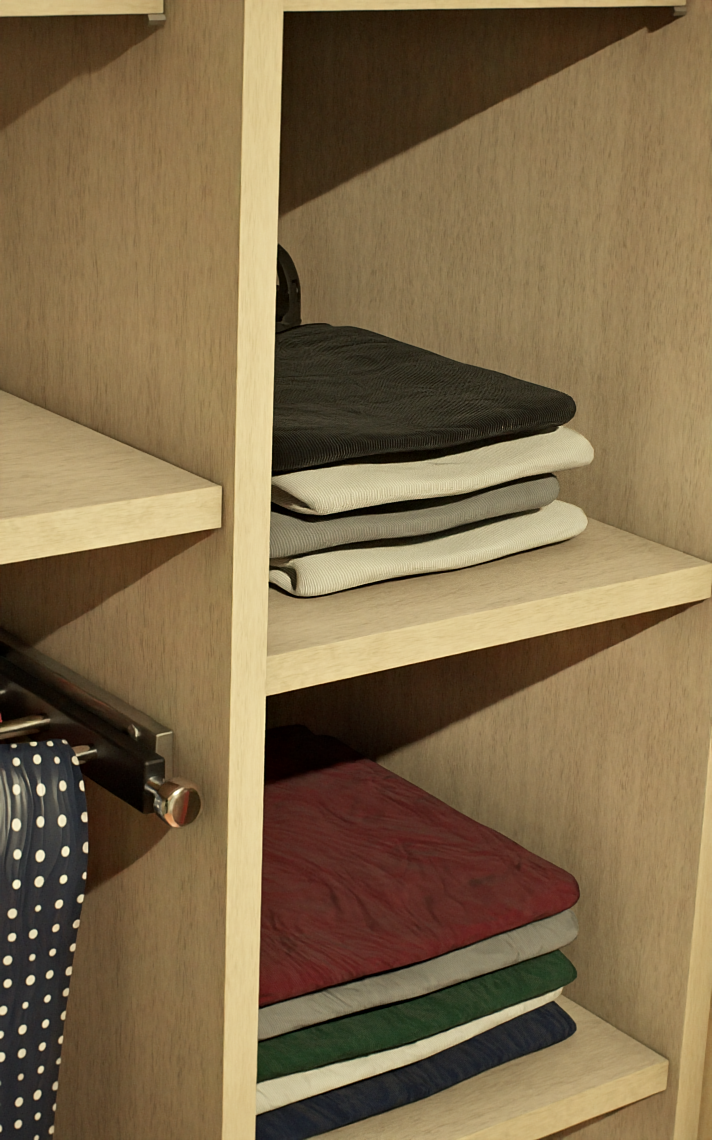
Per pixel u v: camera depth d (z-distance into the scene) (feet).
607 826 4.070
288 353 4.040
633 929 4.056
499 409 3.648
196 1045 3.424
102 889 3.591
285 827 4.204
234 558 3.127
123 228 3.226
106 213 3.258
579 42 3.813
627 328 3.828
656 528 3.847
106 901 3.586
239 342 3.035
